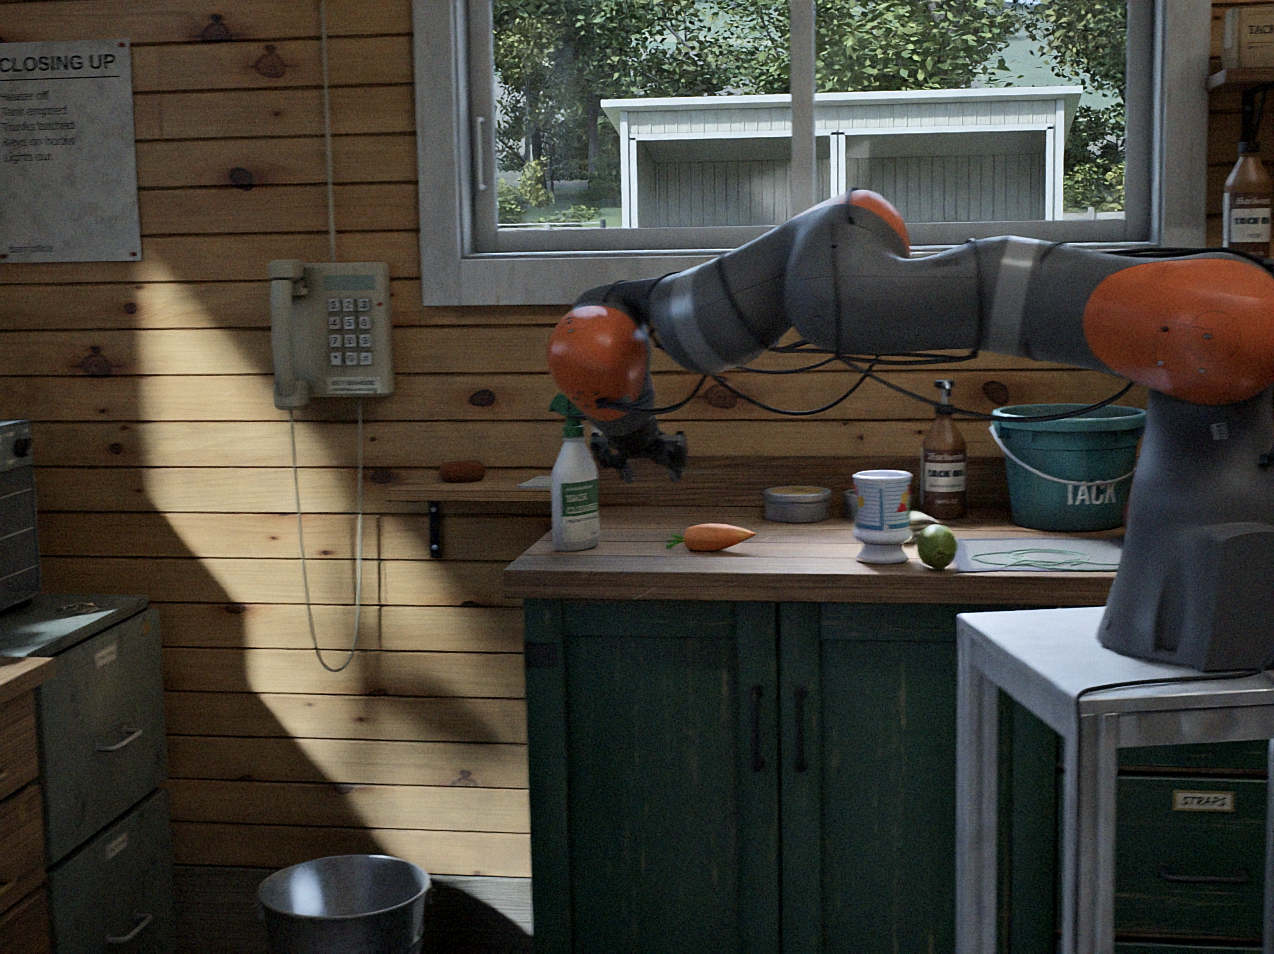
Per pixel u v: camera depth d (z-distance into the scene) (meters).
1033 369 3.066
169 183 3.255
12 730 2.685
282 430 3.285
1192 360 1.892
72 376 3.346
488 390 3.215
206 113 3.227
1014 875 2.597
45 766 2.852
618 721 2.665
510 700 3.292
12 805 2.685
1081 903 1.846
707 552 2.718
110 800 3.080
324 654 3.332
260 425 3.291
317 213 3.220
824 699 2.612
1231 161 2.969
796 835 2.639
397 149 3.182
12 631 2.994
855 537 2.611
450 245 3.172
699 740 2.650
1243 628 1.906
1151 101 3.080
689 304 2.180
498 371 3.208
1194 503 1.952
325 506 3.293
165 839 3.307
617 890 2.701
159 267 3.280
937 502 2.973
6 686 2.608
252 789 3.392
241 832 3.407
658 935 2.701
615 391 2.314
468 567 3.266
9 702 2.676
